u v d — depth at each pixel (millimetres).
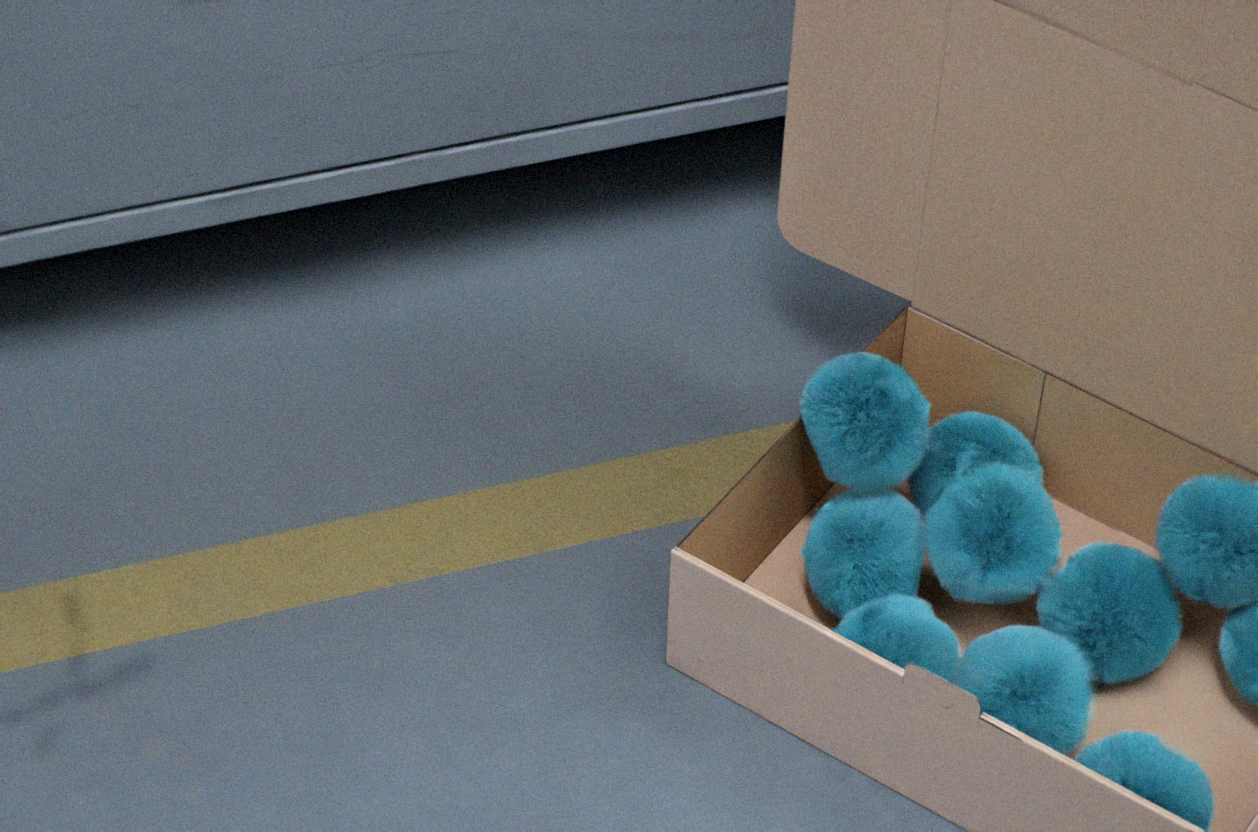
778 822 1593
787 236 1765
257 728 1630
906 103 1643
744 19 1791
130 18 1644
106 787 1598
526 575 1715
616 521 1747
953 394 1763
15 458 1772
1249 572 1599
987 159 1632
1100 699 1657
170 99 1695
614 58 1781
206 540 1729
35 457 1773
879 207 1706
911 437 1636
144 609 1689
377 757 1618
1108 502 1740
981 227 1667
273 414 1804
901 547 1648
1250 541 1600
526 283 1892
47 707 1637
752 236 1930
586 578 1715
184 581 1705
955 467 1700
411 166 1791
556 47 1760
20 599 1692
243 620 1686
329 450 1783
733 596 1589
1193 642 1689
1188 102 1521
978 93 1607
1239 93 1496
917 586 1675
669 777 1613
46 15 1624
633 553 1730
